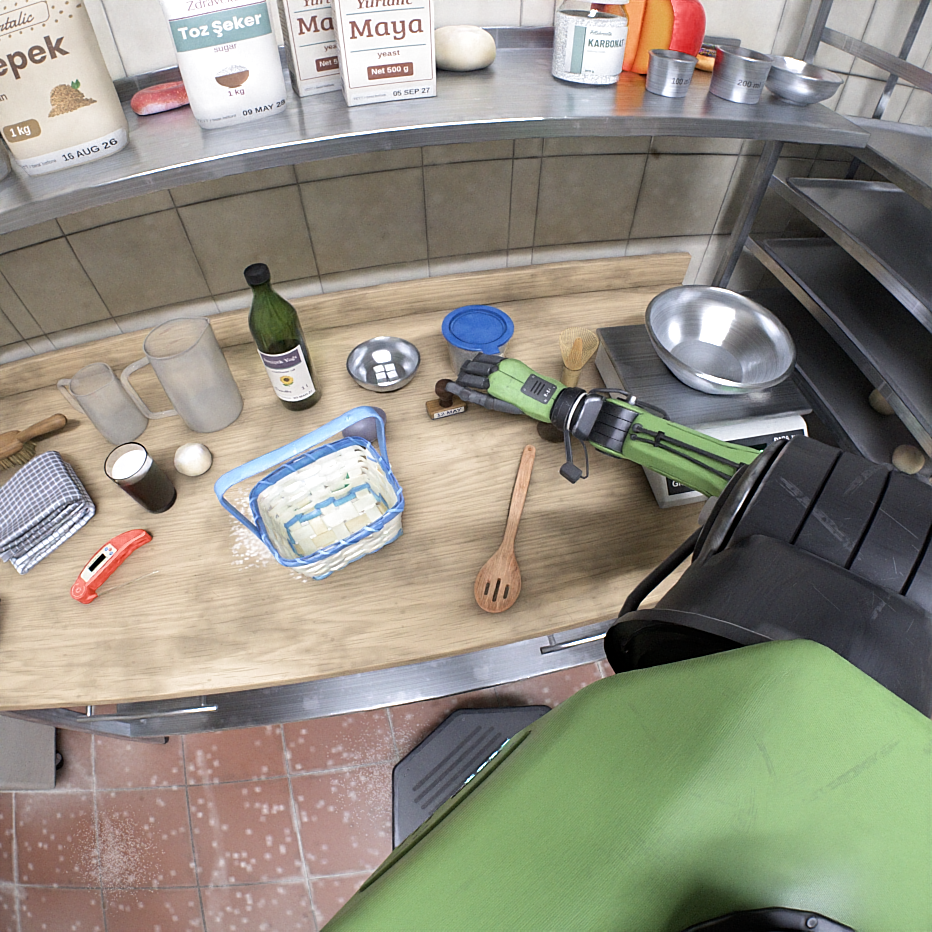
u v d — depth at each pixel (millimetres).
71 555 743
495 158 833
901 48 662
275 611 704
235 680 644
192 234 818
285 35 487
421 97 519
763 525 179
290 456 584
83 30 366
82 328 905
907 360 809
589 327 1043
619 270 1072
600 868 87
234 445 873
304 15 460
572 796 106
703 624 144
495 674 1261
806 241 1008
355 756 1317
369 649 676
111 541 734
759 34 689
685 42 534
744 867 81
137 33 534
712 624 142
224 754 1301
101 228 756
